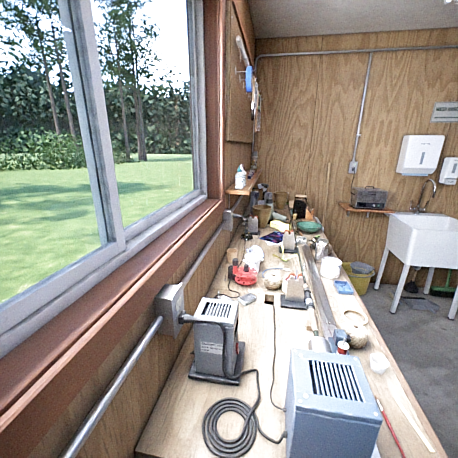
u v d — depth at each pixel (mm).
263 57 2327
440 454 505
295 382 457
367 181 2520
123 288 444
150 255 577
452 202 2450
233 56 1169
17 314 318
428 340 2014
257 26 2056
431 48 2087
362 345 751
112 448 434
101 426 399
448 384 1641
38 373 280
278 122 2484
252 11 1827
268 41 2279
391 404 602
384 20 1937
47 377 280
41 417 271
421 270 2718
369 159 2452
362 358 732
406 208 2540
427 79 2172
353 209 2344
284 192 2489
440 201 2466
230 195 1491
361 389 445
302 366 490
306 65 2289
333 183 2582
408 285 2691
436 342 1994
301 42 2240
